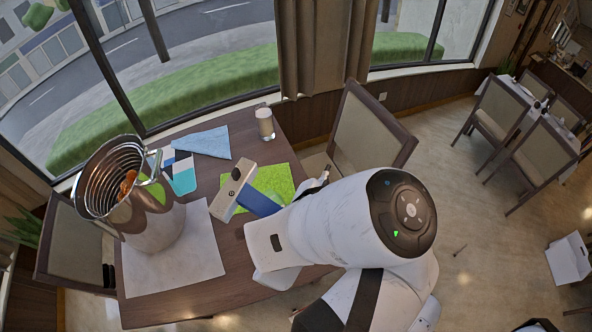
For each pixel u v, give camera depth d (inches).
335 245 6.18
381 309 5.55
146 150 19.95
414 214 5.35
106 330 33.77
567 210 47.71
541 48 100.30
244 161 11.60
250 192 11.05
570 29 102.67
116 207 15.24
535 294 33.18
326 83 56.19
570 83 69.64
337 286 7.19
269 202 11.30
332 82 56.69
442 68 70.12
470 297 39.40
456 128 79.85
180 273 22.53
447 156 70.14
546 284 33.62
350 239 5.58
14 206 28.52
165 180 23.23
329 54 49.14
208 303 20.51
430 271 6.16
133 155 24.21
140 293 20.13
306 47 42.33
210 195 29.57
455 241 50.50
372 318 5.32
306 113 61.46
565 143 26.85
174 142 35.92
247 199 10.87
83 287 20.52
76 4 17.64
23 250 27.45
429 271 6.08
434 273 6.48
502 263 42.95
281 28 38.31
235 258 24.16
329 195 6.93
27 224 25.99
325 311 6.03
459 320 36.20
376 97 67.92
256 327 40.80
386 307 5.58
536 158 37.73
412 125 80.28
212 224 26.87
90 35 23.36
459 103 92.22
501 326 31.27
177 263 23.31
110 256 48.56
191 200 29.06
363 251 5.35
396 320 5.32
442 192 61.01
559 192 54.15
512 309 33.18
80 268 21.88
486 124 56.08
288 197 29.04
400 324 5.30
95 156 19.75
